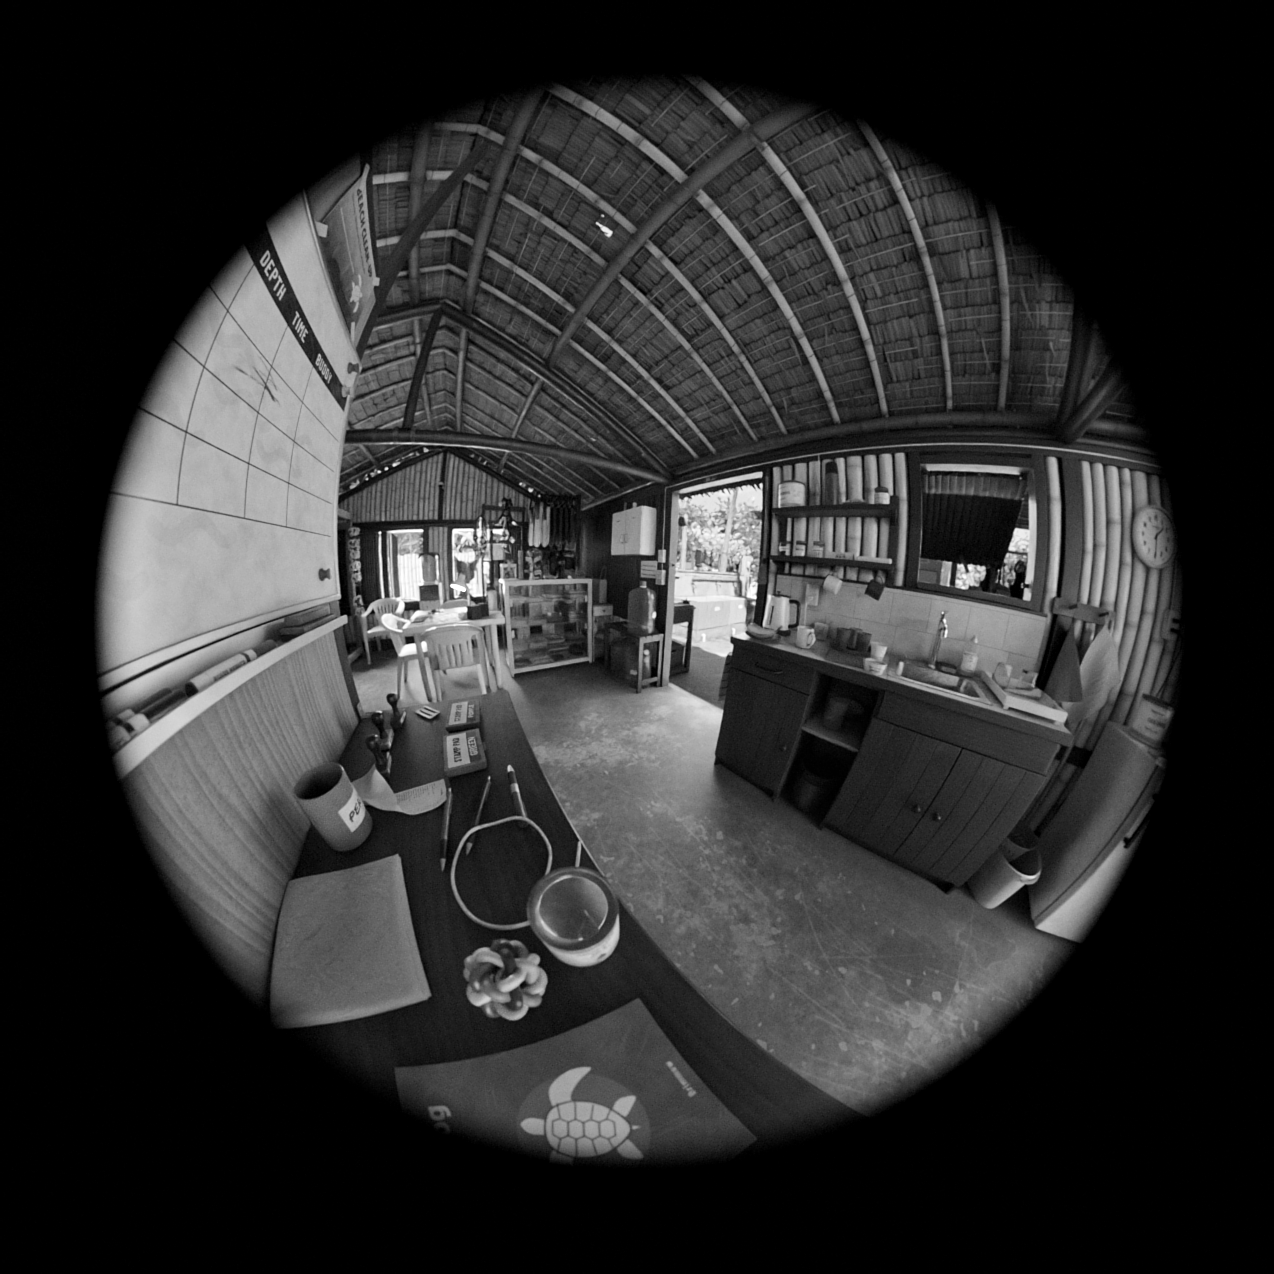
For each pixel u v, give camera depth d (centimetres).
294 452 15.1
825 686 117.8
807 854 78.9
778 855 81.8
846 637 103.7
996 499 52.3
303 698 21.1
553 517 303.9
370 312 17.5
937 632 75.2
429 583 297.0
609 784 130.5
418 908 12.4
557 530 315.9
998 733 35.6
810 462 122.5
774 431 138.7
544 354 131.0
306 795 13.4
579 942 10.7
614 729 184.6
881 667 74.0
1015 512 46.5
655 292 75.1
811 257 34.7
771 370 98.9
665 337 101.9
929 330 33.2
